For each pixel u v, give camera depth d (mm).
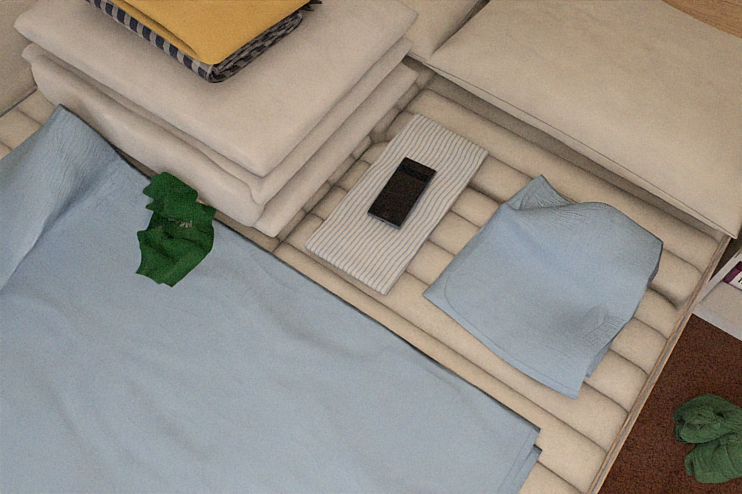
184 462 1022
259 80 1121
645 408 1601
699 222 1254
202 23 965
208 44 964
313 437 1042
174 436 1042
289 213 1199
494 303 1158
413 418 1057
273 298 1164
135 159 1324
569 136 1273
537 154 1332
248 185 1125
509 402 1077
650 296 1176
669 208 1269
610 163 1253
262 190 1120
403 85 1351
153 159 1201
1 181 1218
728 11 1424
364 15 1205
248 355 1110
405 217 1218
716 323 1699
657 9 1346
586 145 1261
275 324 1138
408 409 1065
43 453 1028
